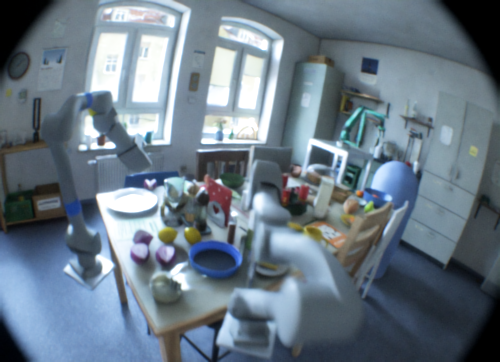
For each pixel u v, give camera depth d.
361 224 0.905
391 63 2.816
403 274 2.158
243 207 1.269
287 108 3.842
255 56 3.319
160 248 0.788
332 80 3.349
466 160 1.929
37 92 1.602
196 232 0.920
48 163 1.975
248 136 3.881
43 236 1.718
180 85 2.644
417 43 2.184
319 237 0.967
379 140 3.251
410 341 1.316
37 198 1.736
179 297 0.676
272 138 3.894
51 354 0.813
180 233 0.993
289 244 0.316
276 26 3.050
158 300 0.640
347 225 1.314
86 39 1.716
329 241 1.110
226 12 2.526
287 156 2.141
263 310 0.380
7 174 1.635
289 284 0.232
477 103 1.896
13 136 1.476
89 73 2.065
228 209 1.067
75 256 1.653
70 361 0.843
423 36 1.883
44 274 1.341
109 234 0.877
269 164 0.675
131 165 0.802
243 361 1.193
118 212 1.041
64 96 1.840
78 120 2.052
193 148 3.104
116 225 0.941
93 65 2.053
